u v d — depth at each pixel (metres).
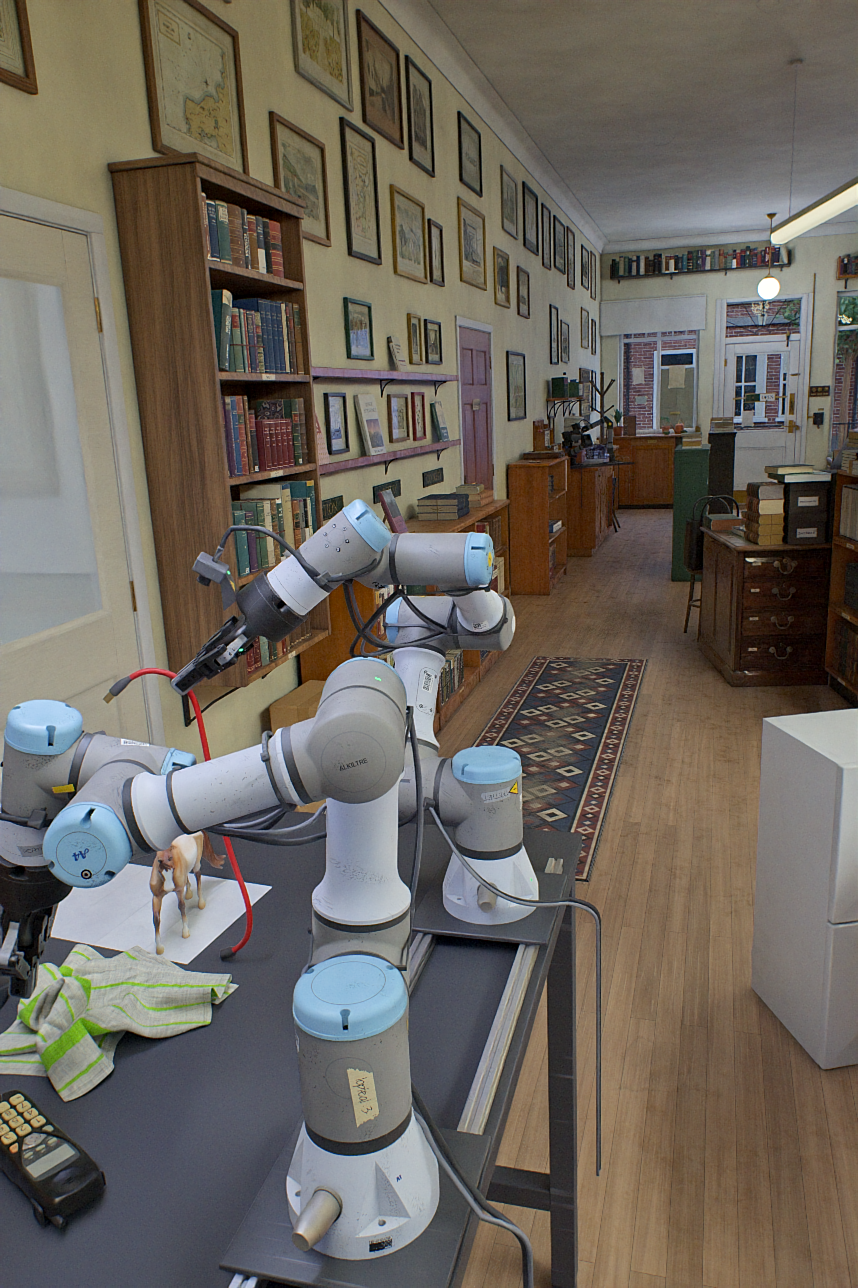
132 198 2.651
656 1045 2.381
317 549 1.080
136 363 2.773
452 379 5.730
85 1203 0.842
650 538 10.704
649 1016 2.493
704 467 7.908
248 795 0.731
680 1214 1.889
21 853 0.854
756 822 3.582
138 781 0.742
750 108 7.075
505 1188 1.700
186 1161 0.902
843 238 12.332
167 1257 0.800
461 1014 1.101
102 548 2.673
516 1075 1.019
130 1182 0.880
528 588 7.889
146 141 2.812
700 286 12.928
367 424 4.513
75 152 2.507
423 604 1.349
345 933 0.844
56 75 2.428
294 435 3.284
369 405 4.574
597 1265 1.786
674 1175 1.984
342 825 0.835
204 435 2.773
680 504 8.040
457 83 5.946
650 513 12.932
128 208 2.662
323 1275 0.747
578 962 2.745
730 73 6.273
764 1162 2.007
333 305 4.197
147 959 1.220
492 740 4.551
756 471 13.344
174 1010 1.117
